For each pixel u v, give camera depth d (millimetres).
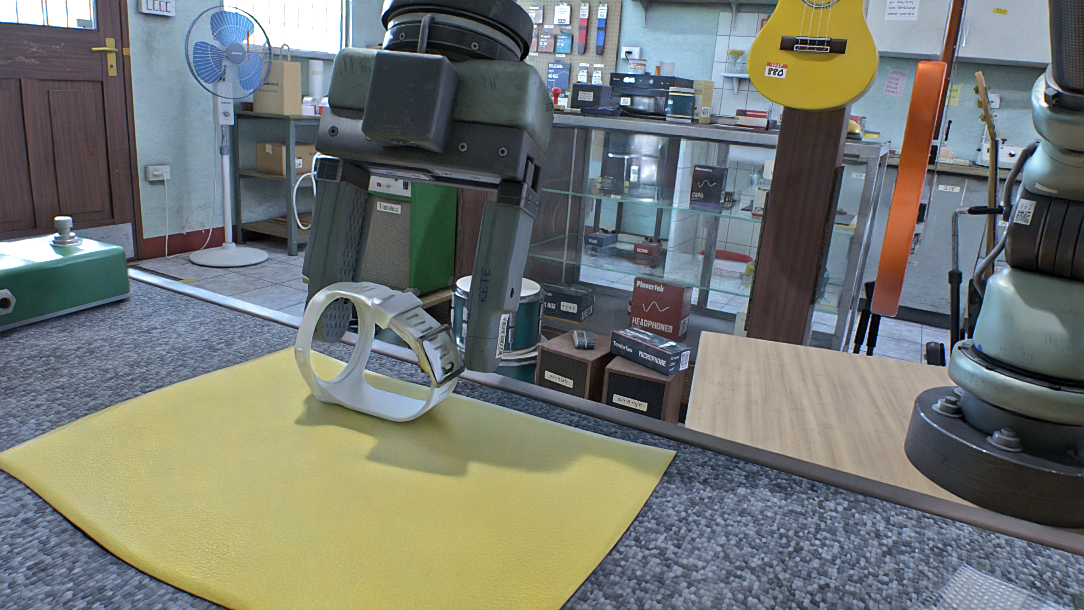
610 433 317
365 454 281
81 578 199
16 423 281
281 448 280
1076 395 495
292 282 3355
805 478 292
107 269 424
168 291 467
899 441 631
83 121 3141
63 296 400
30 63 2883
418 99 280
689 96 1974
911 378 791
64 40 2985
